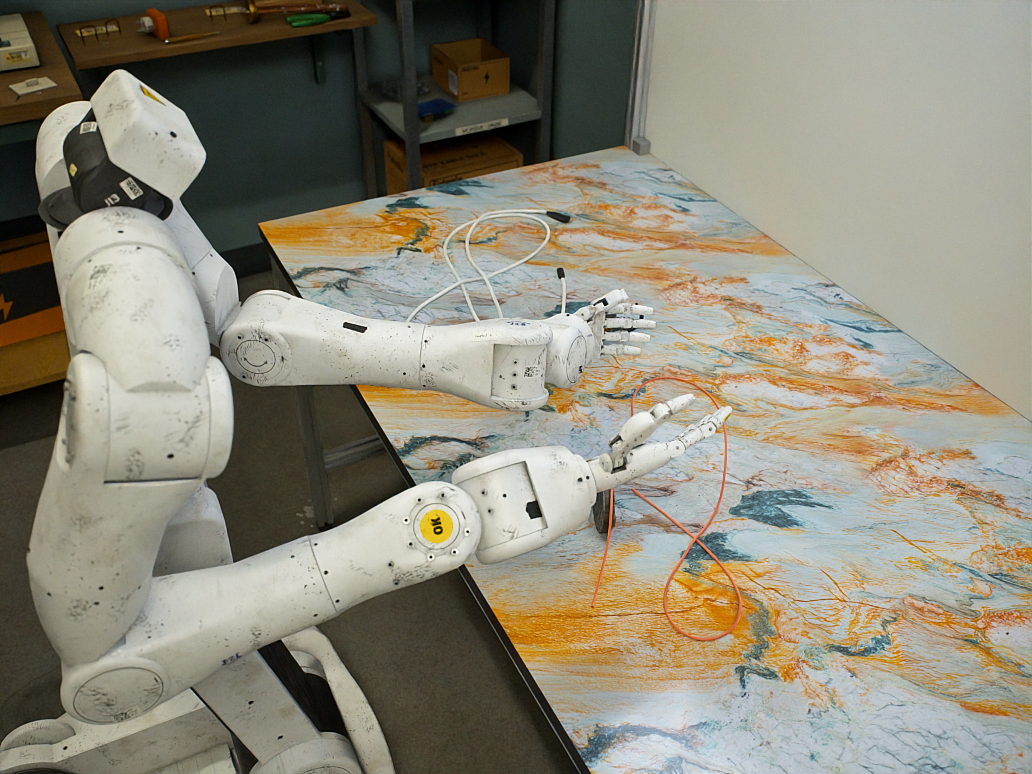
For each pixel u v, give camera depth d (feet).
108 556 2.323
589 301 5.175
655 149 6.583
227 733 4.704
